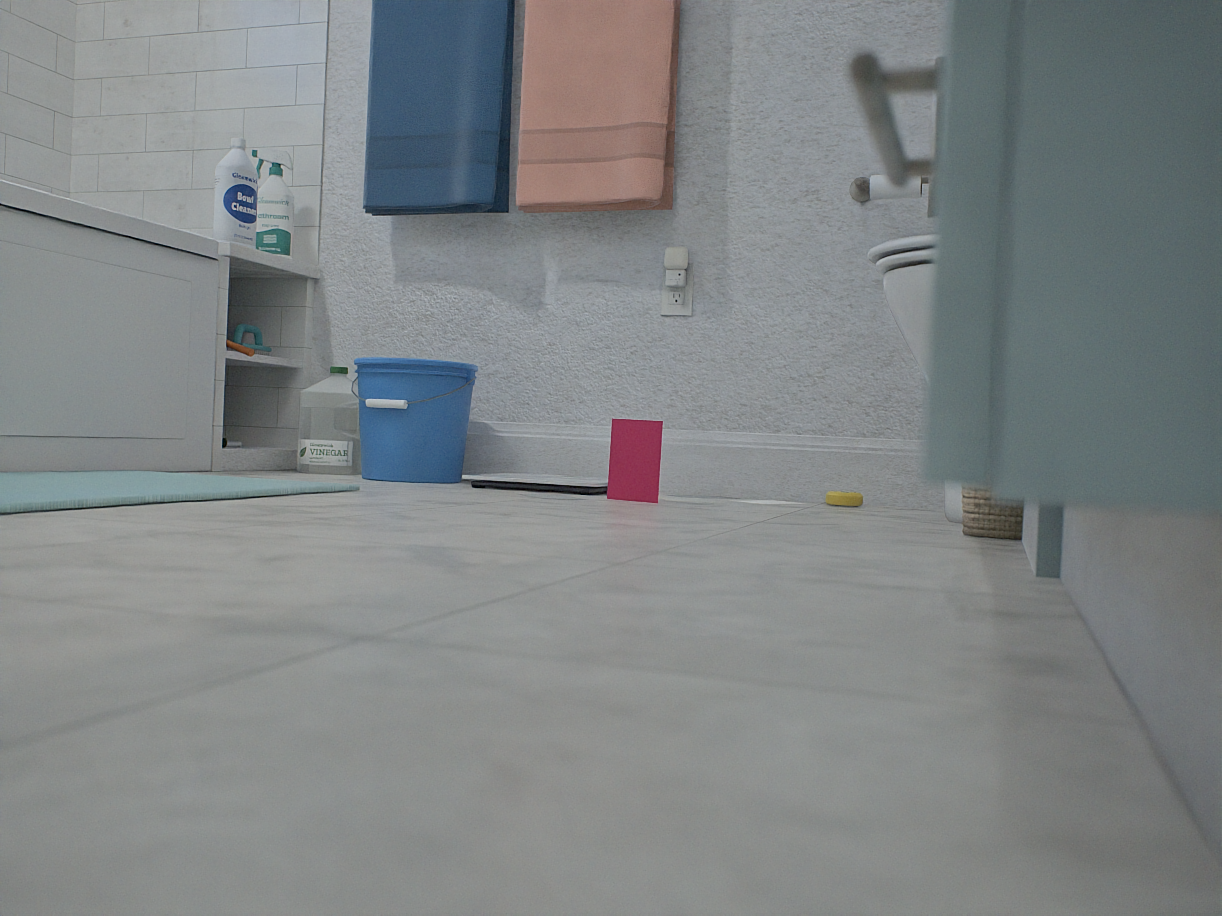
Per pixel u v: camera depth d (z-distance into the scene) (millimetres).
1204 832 362
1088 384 298
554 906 282
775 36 2434
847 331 2387
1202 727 375
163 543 1041
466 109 2553
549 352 2600
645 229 2527
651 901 288
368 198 2647
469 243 2663
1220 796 343
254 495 1700
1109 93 296
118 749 396
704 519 1695
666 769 403
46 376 2017
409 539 1185
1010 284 304
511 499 1969
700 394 2488
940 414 321
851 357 2385
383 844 318
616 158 2446
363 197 2652
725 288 2470
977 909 292
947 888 306
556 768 398
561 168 2496
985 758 438
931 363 322
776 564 1109
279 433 2794
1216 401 288
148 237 2229
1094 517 782
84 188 3008
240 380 2829
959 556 1286
